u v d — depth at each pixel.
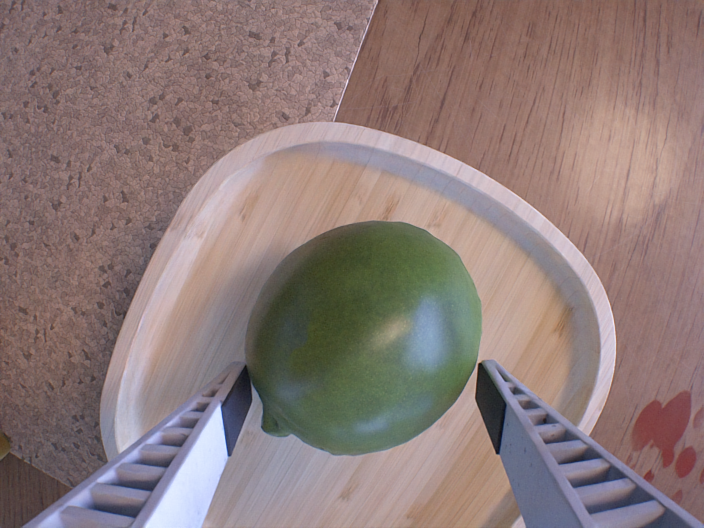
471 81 0.226
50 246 0.238
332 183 0.168
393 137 0.153
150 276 0.158
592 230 0.228
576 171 0.227
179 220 0.156
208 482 0.097
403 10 0.226
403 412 0.111
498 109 0.227
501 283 0.169
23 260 0.239
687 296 0.227
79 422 0.243
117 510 0.072
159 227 0.234
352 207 0.168
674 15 0.217
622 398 0.232
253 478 0.176
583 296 0.162
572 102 0.224
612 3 0.219
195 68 0.228
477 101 0.227
